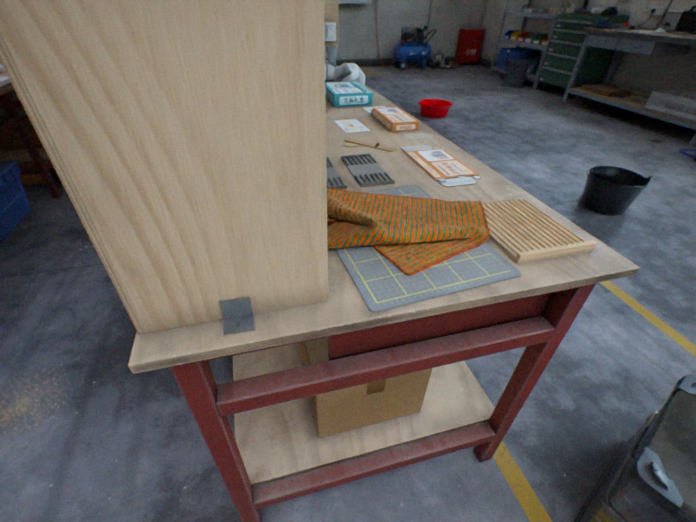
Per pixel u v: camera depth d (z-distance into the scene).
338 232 0.650
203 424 0.592
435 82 5.743
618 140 3.537
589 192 2.334
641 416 1.209
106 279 1.741
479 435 0.969
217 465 0.684
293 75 0.333
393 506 0.987
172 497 0.997
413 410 0.987
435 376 1.102
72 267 1.812
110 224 0.372
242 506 0.824
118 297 1.641
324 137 0.376
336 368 0.628
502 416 0.930
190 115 0.331
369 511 0.976
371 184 0.835
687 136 3.670
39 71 0.284
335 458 0.904
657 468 0.739
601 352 1.424
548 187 2.646
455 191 0.822
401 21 6.598
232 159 0.365
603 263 0.607
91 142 0.323
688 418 0.839
